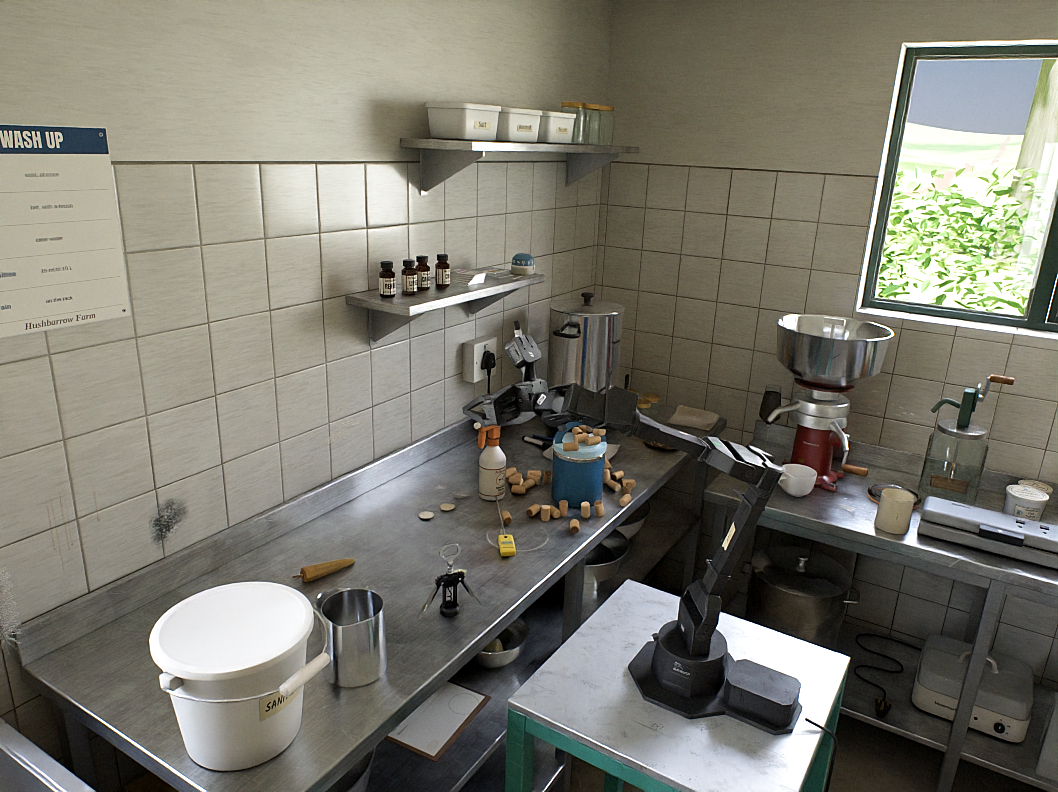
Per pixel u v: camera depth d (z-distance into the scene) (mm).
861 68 2316
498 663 1849
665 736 1263
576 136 2623
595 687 1370
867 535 2106
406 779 1564
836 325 2445
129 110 1307
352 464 1967
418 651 1390
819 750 1525
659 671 1373
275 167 1583
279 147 1585
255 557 1672
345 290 1824
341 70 1685
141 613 1464
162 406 1468
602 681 1386
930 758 2403
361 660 1280
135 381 1410
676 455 2318
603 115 2758
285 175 1608
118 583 1434
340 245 1781
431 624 1468
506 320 2464
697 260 2726
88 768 1407
